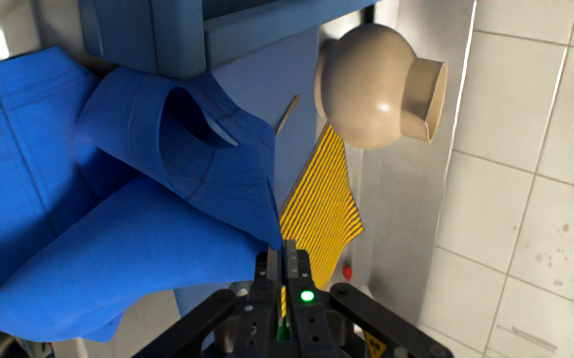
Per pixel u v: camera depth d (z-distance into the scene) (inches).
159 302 15.00
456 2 27.58
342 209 30.37
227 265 8.90
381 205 36.47
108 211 9.21
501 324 34.65
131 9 8.74
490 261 33.42
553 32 25.80
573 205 28.38
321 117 23.86
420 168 33.14
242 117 10.91
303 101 21.38
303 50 20.23
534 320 32.80
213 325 6.34
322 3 12.98
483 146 30.79
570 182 28.03
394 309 39.47
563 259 29.95
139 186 9.73
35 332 9.16
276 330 7.13
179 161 9.47
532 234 30.73
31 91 8.68
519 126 28.85
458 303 36.47
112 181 11.25
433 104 21.83
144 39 8.81
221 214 8.43
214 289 17.91
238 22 9.69
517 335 34.10
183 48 8.30
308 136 22.78
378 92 19.34
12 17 8.12
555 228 29.60
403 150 33.50
